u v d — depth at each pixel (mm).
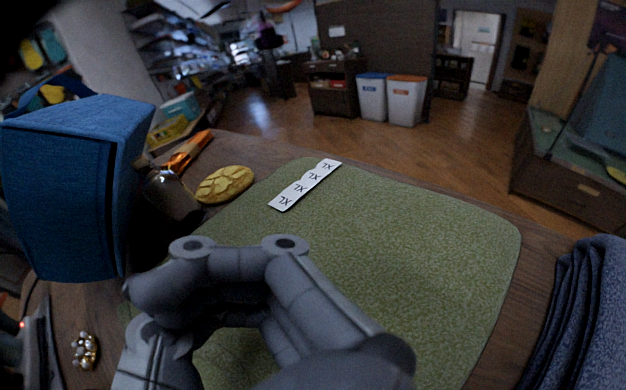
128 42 818
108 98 125
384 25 1310
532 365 76
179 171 270
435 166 1474
